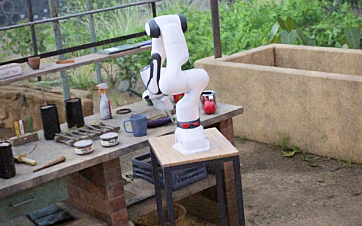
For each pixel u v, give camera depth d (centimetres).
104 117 422.8
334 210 444.7
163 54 361.4
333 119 529.8
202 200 448.2
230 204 430.2
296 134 564.8
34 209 337.6
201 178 425.0
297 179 505.4
